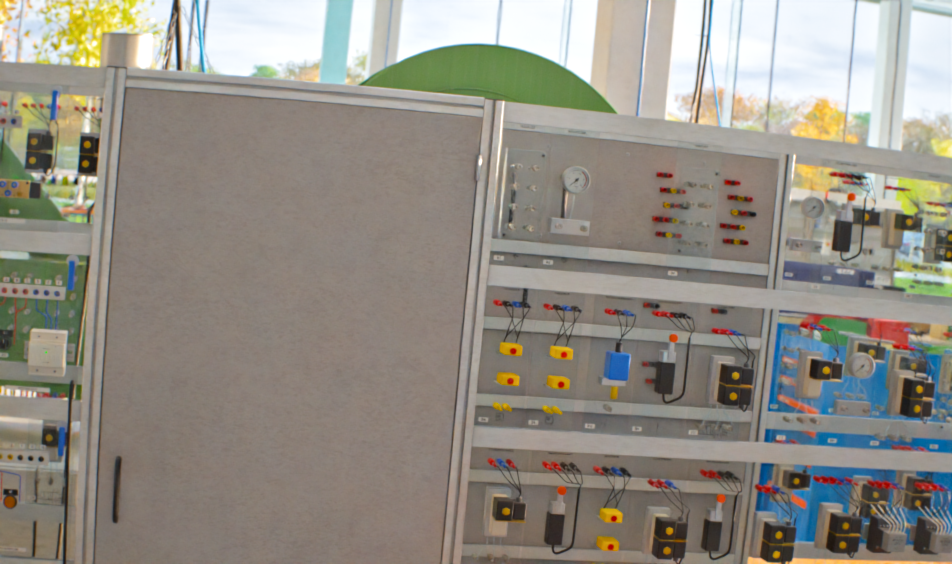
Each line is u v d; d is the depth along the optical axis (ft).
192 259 9.493
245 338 9.630
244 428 9.713
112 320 9.453
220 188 9.461
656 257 11.657
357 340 9.768
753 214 11.785
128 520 9.656
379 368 9.821
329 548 9.933
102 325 9.449
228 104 9.392
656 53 32.992
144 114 9.301
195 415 9.641
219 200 9.471
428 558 10.069
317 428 9.802
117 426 9.556
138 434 9.589
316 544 9.913
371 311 9.757
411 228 9.727
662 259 11.669
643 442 10.274
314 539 9.905
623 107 33.032
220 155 9.430
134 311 9.471
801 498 23.956
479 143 9.738
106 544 9.651
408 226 9.721
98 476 9.580
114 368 9.499
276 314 9.645
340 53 84.647
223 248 9.520
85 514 9.632
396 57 79.193
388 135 9.611
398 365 9.842
